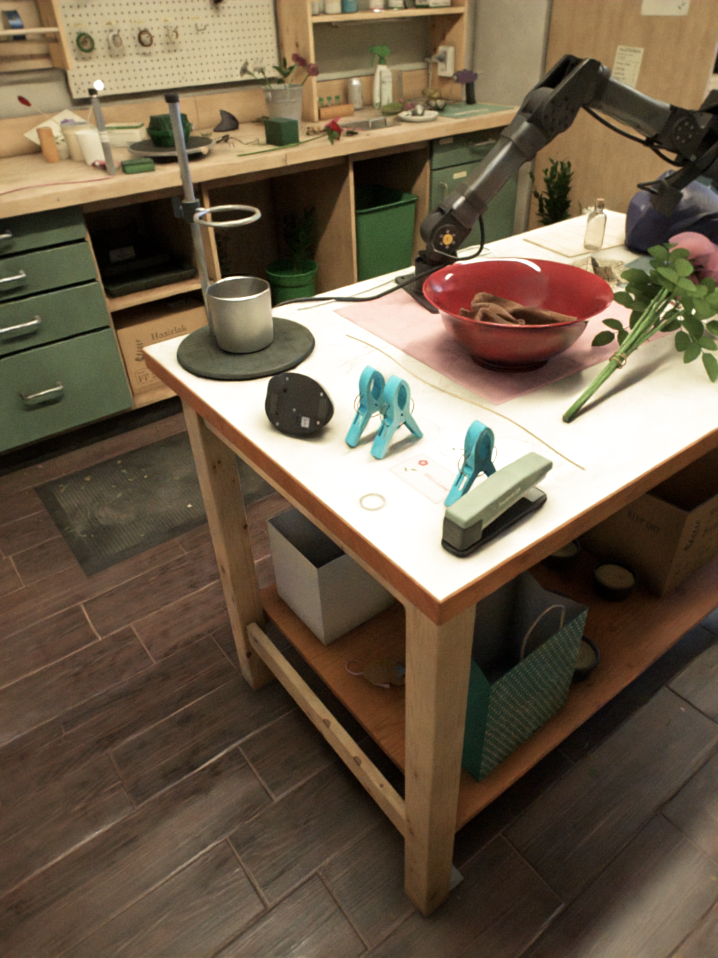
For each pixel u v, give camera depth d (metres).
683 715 1.532
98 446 2.518
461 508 0.687
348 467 0.838
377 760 1.466
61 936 1.210
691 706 1.553
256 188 3.061
